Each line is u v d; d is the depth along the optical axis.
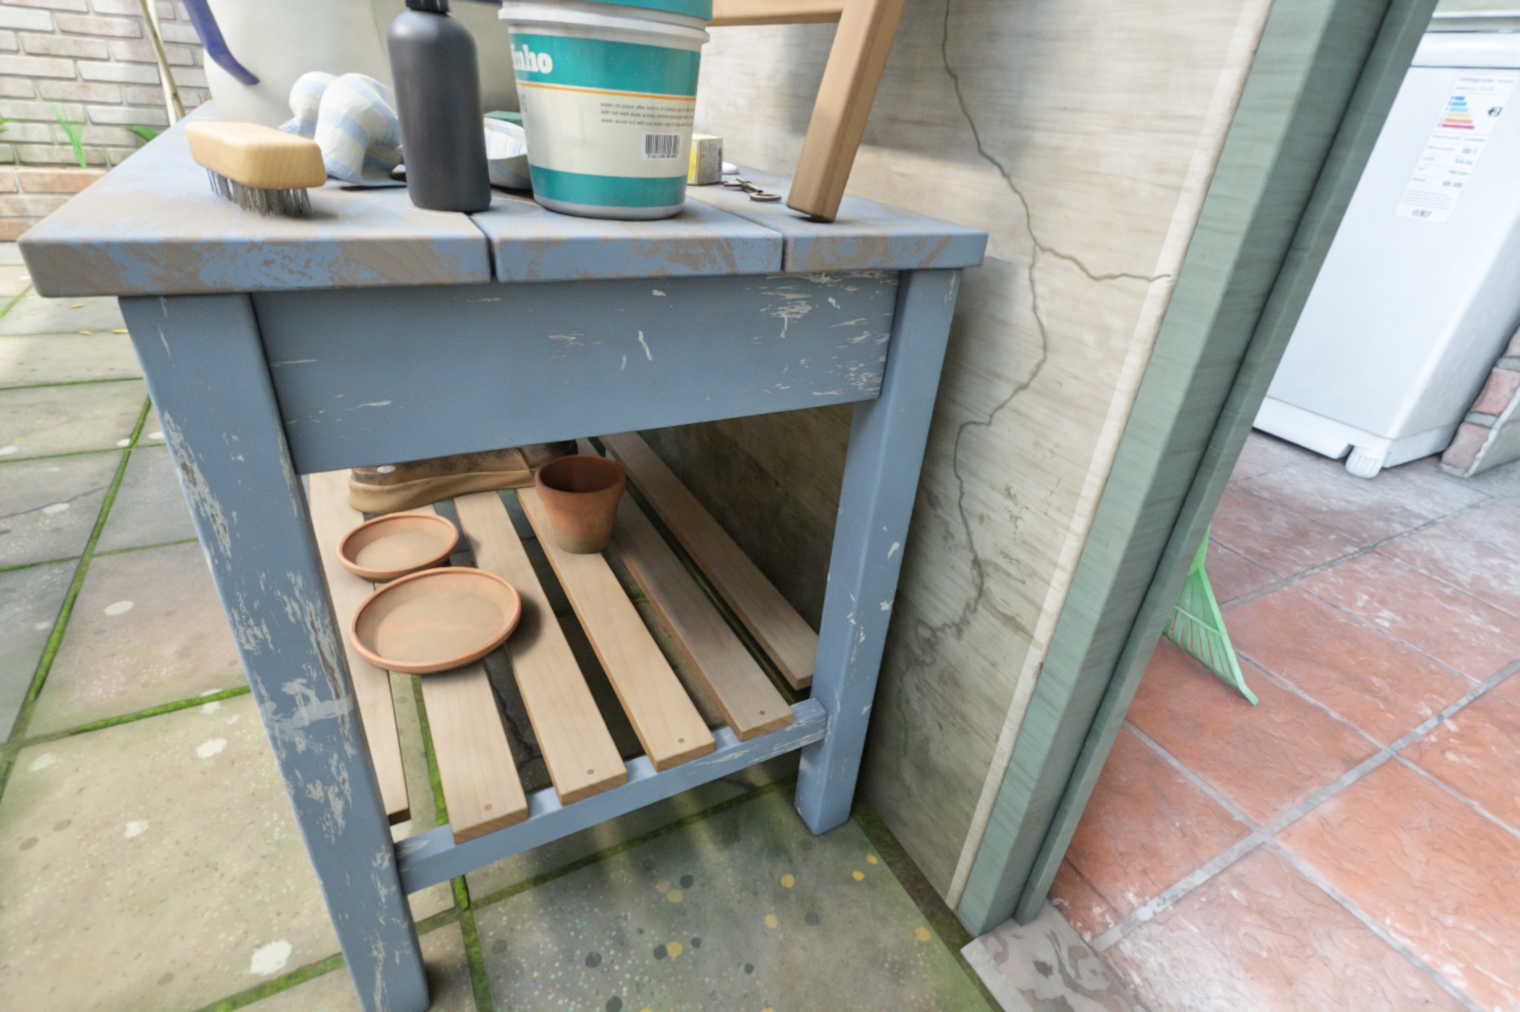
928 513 0.661
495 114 0.665
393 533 0.877
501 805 0.576
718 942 0.688
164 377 0.328
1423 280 1.595
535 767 0.842
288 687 0.424
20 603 1.007
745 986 0.657
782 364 0.500
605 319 0.426
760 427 0.913
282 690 0.423
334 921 0.523
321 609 0.412
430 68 0.364
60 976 0.618
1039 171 0.498
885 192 0.637
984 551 0.607
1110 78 0.443
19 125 2.692
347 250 0.332
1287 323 0.432
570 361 0.427
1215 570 1.344
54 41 2.637
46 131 2.732
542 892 0.716
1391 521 1.580
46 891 0.678
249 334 0.336
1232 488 1.658
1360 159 0.390
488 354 0.403
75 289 0.294
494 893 0.712
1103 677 0.568
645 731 0.654
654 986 0.650
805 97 0.714
